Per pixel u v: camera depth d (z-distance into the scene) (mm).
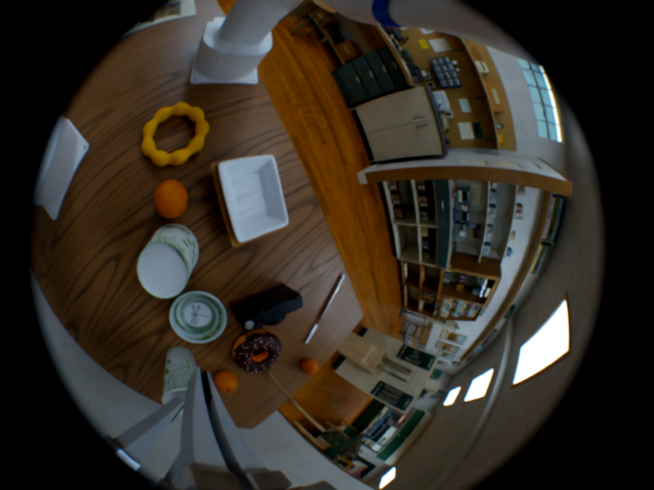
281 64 811
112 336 99
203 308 217
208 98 160
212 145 194
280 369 349
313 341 413
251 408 297
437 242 1733
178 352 175
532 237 898
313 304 390
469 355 2585
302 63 920
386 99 1085
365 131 1484
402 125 1186
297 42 789
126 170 110
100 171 74
